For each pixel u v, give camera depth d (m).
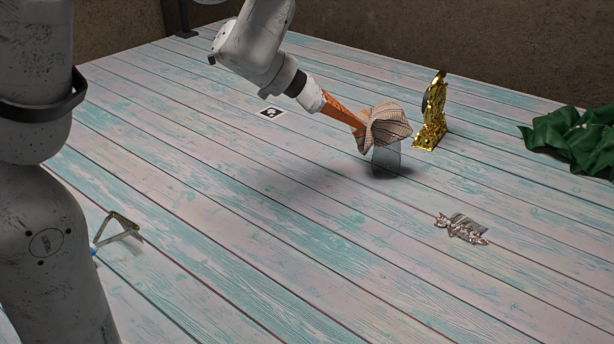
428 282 0.765
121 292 0.758
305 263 0.804
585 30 1.253
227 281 0.773
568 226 0.869
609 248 0.821
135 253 0.830
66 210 0.463
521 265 0.792
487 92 1.329
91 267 0.527
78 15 2.173
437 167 1.031
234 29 0.728
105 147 1.121
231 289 0.760
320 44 1.662
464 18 1.450
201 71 1.484
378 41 1.685
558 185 0.971
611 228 0.862
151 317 0.717
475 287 0.755
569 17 1.265
